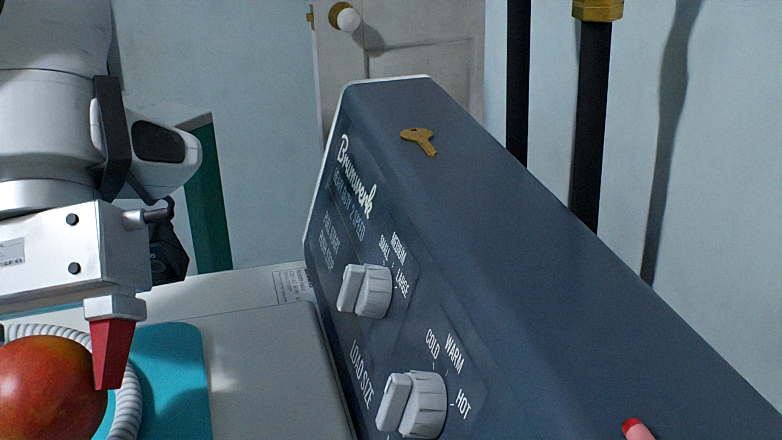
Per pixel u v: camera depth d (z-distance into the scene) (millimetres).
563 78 657
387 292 481
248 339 598
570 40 634
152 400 529
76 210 374
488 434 342
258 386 546
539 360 321
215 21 1940
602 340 331
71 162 391
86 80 401
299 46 2021
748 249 446
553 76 676
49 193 380
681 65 487
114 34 1894
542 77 699
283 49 2014
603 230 622
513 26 561
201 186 1027
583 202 497
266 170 2152
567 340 332
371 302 480
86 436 370
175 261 519
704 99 468
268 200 2193
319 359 573
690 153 490
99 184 407
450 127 576
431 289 428
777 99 405
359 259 563
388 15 1696
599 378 308
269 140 2115
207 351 585
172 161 425
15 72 379
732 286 465
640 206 560
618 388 302
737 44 431
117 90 405
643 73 532
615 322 343
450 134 562
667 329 337
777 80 403
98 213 372
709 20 453
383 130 575
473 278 386
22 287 371
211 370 564
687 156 494
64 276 368
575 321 344
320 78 1697
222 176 2127
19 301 386
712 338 492
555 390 304
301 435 500
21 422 342
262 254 2264
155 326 610
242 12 1947
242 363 571
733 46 435
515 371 329
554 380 309
